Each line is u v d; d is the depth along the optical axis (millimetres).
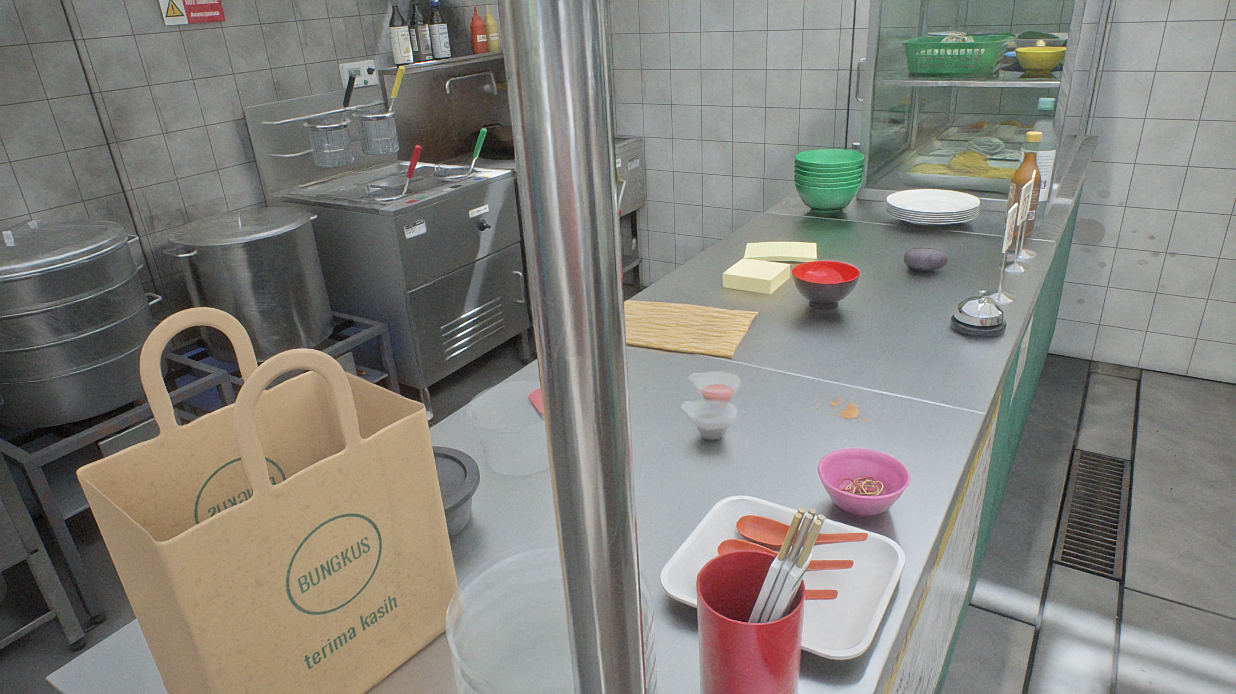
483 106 3652
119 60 2427
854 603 770
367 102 3089
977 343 1283
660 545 872
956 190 2026
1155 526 2132
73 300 1877
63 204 2365
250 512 580
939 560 1077
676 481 981
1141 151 2674
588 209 242
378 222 2541
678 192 3696
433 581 745
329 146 2867
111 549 645
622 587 308
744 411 1127
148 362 649
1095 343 2985
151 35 2491
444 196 2664
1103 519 2185
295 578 623
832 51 3083
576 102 228
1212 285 2714
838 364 1244
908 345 1291
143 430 2026
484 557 870
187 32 2582
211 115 2699
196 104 2650
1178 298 2783
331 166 2774
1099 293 2911
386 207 2527
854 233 1847
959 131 2573
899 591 787
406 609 725
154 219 2597
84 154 2388
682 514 920
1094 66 2527
